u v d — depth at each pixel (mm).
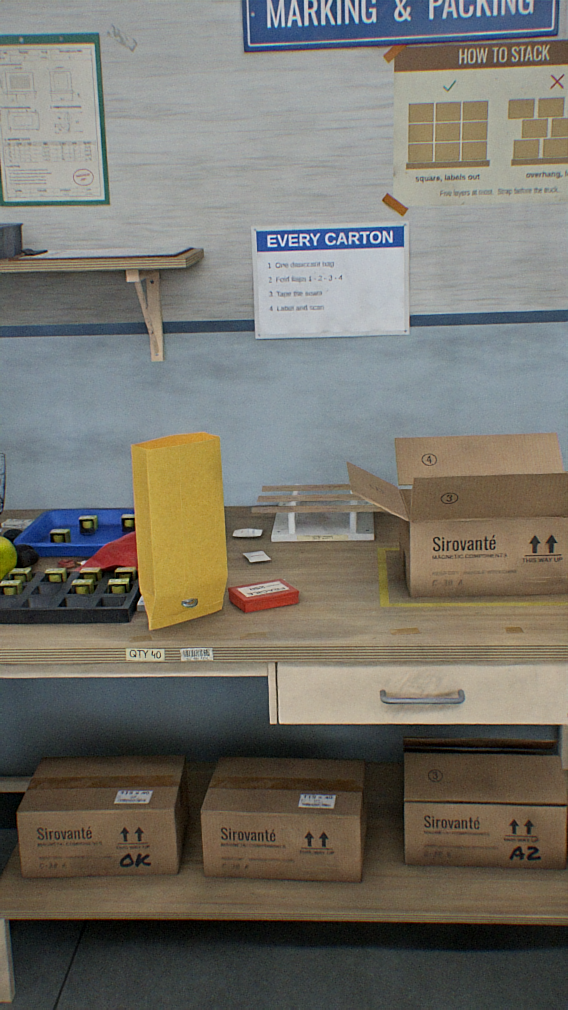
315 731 2797
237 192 2481
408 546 2047
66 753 2857
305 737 2803
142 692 2801
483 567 2024
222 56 2413
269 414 2602
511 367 2539
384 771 2708
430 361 2548
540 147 2416
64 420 2637
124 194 2498
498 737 2769
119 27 2413
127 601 2007
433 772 2351
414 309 2521
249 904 2243
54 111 2461
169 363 2587
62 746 2852
